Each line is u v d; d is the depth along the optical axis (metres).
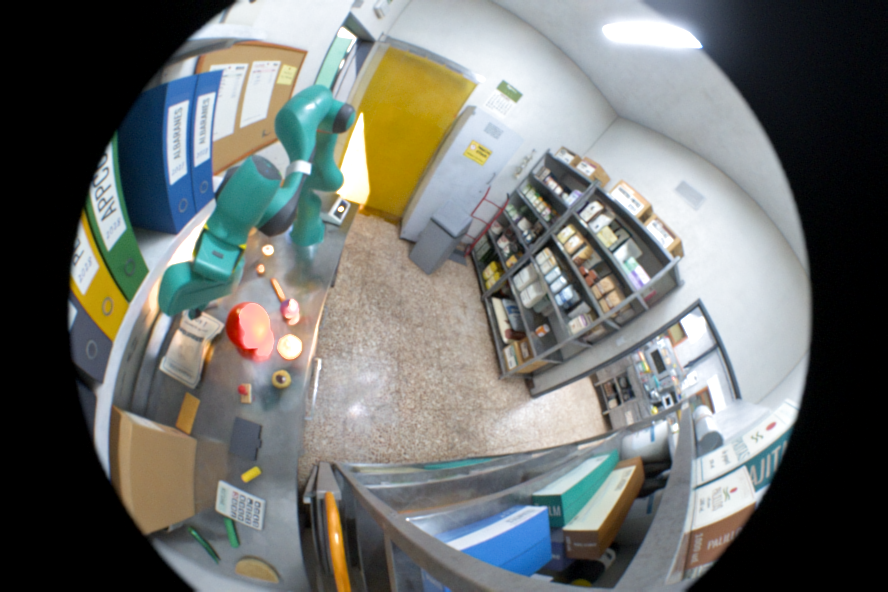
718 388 2.086
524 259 2.227
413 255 2.510
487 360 2.277
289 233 0.861
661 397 3.433
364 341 1.708
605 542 0.144
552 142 2.006
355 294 1.913
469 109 1.589
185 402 0.314
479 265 3.093
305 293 0.769
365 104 1.573
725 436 0.244
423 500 0.450
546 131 1.893
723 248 0.653
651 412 2.103
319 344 1.492
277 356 0.591
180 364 0.339
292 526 0.316
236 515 0.229
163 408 0.244
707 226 0.779
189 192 0.192
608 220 1.450
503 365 2.181
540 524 0.204
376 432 1.348
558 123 1.777
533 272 2.190
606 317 1.309
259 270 0.678
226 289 0.297
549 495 0.268
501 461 0.953
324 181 0.668
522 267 2.609
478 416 1.826
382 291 2.094
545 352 1.745
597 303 1.392
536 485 0.316
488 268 2.865
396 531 0.162
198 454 0.267
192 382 0.353
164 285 0.140
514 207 2.655
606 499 0.230
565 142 1.978
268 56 0.231
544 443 1.988
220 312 0.528
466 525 0.226
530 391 2.336
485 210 2.896
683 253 0.952
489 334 2.531
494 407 1.967
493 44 1.034
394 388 1.612
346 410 1.334
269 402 0.501
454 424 1.673
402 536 0.148
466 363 2.113
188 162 0.148
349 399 1.389
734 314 0.569
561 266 1.980
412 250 2.484
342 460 1.121
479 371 2.136
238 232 0.222
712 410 2.098
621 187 1.289
